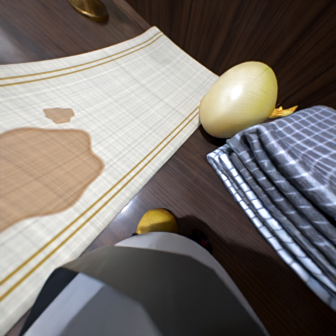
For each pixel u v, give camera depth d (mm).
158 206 134
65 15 236
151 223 96
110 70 210
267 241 140
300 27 470
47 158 136
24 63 179
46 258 106
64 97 171
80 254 110
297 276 135
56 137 147
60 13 234
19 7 217
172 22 662
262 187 121
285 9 467
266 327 117
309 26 463
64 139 147
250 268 129
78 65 198
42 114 156
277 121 142
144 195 136
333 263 102
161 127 182
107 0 282
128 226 122
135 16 287
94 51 218
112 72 209
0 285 101
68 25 229
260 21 500
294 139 133
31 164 131
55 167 133
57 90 173
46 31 212
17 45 190
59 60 194
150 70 233
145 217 102
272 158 105
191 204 142
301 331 121
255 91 120
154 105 199
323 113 155
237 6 512
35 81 172
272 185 112
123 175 140
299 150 126
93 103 176
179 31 662
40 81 173
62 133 150
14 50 186
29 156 134
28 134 143
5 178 124
